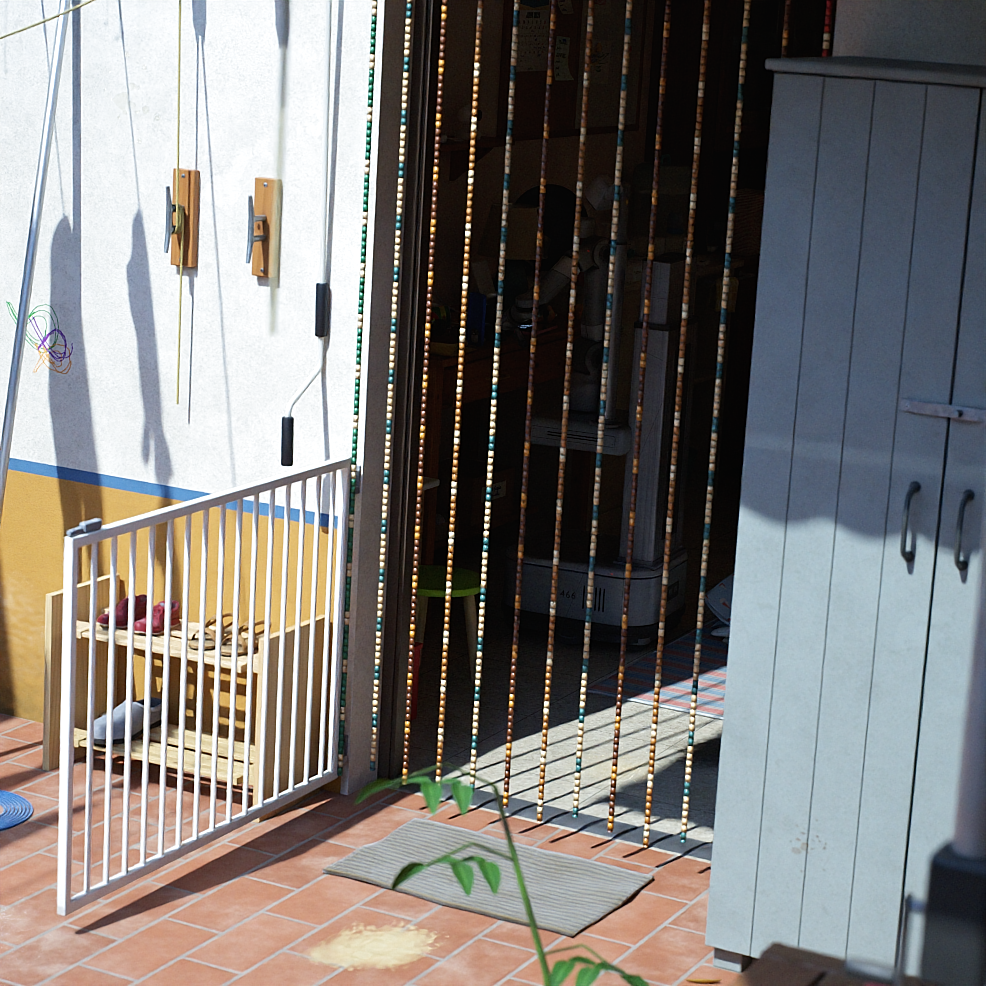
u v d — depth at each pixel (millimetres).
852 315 4446
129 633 4830
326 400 5532
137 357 5755
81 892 4830
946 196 4329
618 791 5816
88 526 4644
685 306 5038
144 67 5613
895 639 4510
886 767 4559
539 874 5244
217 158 5562
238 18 5475
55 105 5649
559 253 8097
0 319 5925
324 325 5477
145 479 5802
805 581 4574
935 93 4308
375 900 5067
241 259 5576
